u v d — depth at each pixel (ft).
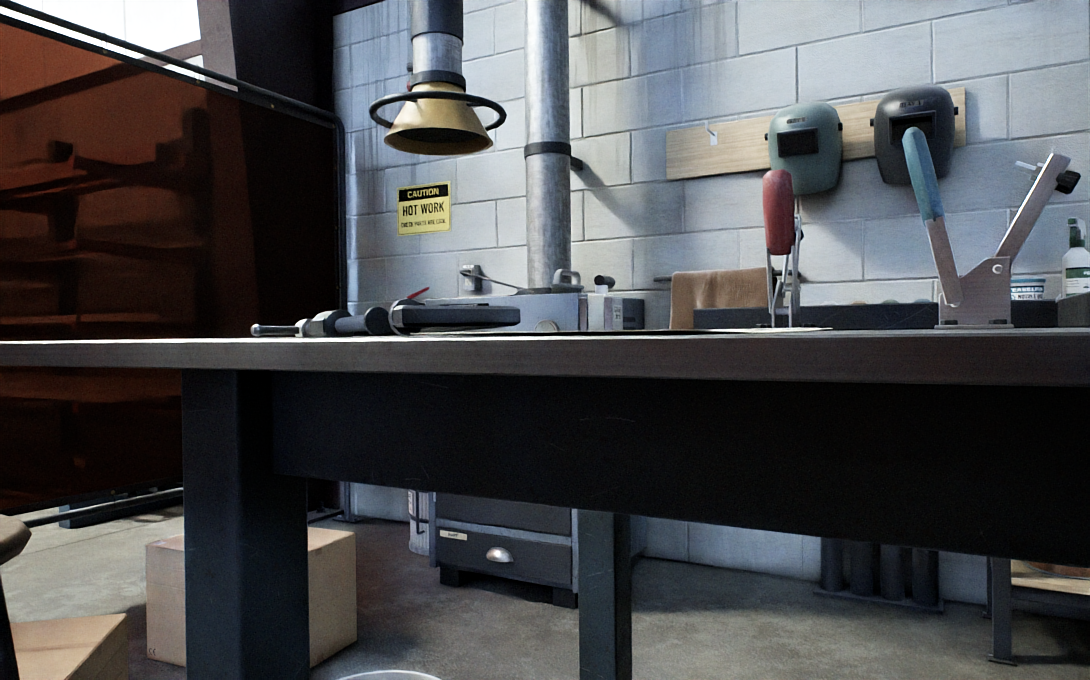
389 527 10.689
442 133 7.115
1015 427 0.958
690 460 1.169
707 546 8.738
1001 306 1.595
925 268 7.590
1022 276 7.193
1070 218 6.428
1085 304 1.664
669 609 7.406
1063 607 7.063
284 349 0.956
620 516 3.381
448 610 7.454
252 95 10.545
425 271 10.704
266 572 1.624
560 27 8.547
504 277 10.055
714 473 1.151
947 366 0.591
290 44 11.164
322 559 6.324
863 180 7.864
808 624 6.986
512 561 7.682
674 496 1.183
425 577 8.473
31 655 4.190
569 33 9.528
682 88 8.825
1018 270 7.199
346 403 1.522
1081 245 6.498
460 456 1.385
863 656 6.289
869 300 7.850
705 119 8.693
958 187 7.437
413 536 9.532
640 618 7.183
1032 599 6.059
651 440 1.201
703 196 8.705
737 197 8.512
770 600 7.618
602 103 9.314
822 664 6.149
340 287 10.967
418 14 6.840
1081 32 6.933
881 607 7.389
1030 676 5.892
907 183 7.225
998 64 7.257
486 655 6.401
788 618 7.137
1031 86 7.129
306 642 1.724
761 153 8.306
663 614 7.277
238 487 1.568
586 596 3.398
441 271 10.565
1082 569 6.066
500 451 1.341
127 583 8.395
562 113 8.563
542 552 7.516
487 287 10.191
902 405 1.022
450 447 1.395
